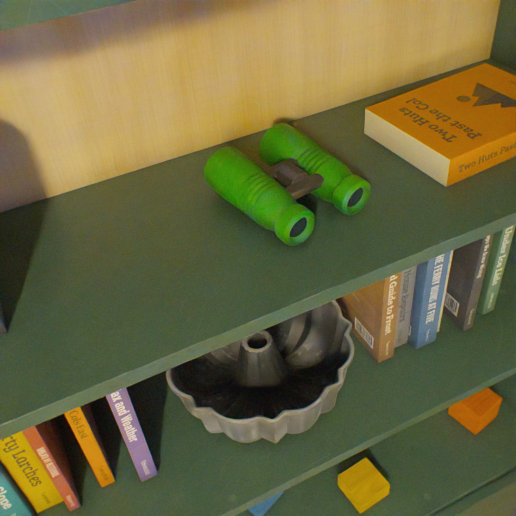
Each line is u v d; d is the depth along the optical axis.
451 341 0.927
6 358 0.548
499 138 0.693
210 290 0.595
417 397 0.856
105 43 0.661
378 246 0.625
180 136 0.770
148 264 0.630
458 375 0.879
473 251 0.842
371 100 0.858
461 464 1.114
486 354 0.904
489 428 1.164
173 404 0.877
